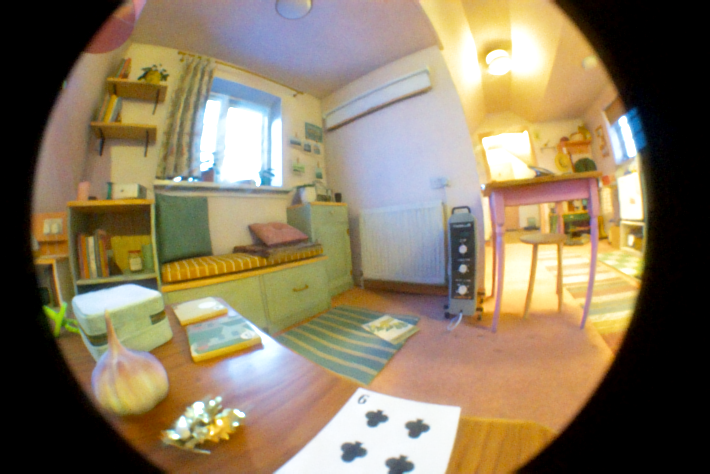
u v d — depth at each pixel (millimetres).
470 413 343
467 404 385
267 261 1080
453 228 924
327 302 1424
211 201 1260
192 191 1140
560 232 811
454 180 1323
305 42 1257
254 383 107
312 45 1303
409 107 1503
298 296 1205
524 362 448
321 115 2204
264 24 980
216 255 1260
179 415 58
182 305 226
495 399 353
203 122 1125
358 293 1708
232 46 1119
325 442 59
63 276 310
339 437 63
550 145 2131
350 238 1993
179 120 943
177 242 916
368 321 1146
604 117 902
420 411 73
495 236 1138
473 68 1693
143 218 876
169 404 63
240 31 986
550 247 1921
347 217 1881
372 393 95
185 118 989
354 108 1838
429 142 1426
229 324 187
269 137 1901
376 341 907
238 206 1422
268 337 177
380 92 1631
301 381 113
